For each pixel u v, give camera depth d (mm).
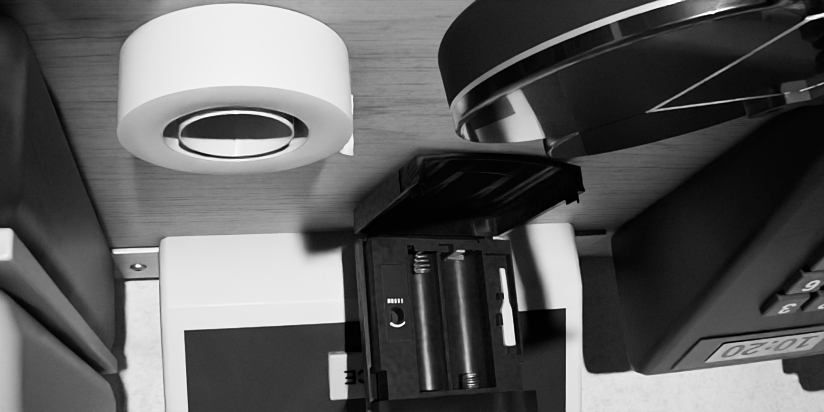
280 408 337
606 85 118
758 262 282
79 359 223
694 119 182
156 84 163
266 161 204
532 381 362
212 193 285
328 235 349
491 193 308
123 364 400
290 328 337
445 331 306
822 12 102
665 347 347
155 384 400
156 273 384
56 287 178
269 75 164
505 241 323
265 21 167
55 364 172
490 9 107
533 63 103
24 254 144
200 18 165
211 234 337
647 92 132
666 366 365
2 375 131
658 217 344
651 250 352
